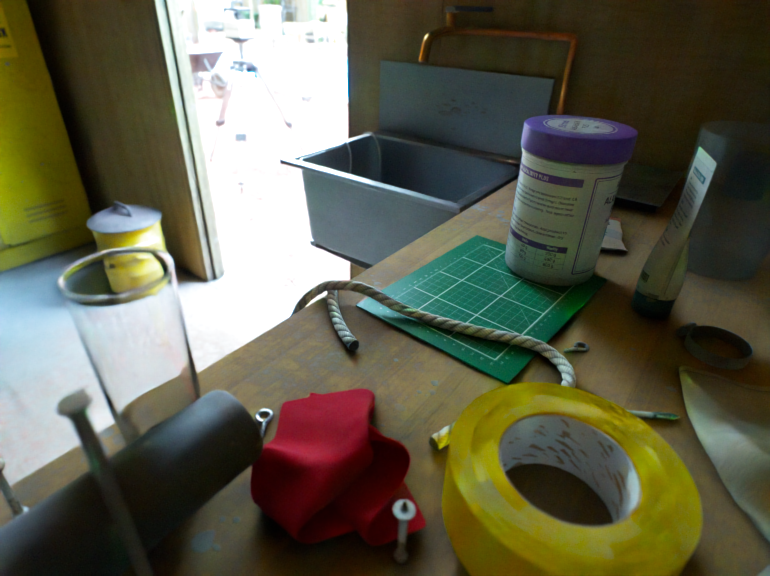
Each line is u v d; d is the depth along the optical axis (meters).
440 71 1.158
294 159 1.088
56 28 2.175
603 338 0.466
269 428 0.358
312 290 0.512
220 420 0.263
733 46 0.831
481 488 0.263
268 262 2.477
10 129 2.151
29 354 1.804
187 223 2.181
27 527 0.206
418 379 0.409
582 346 0.454
